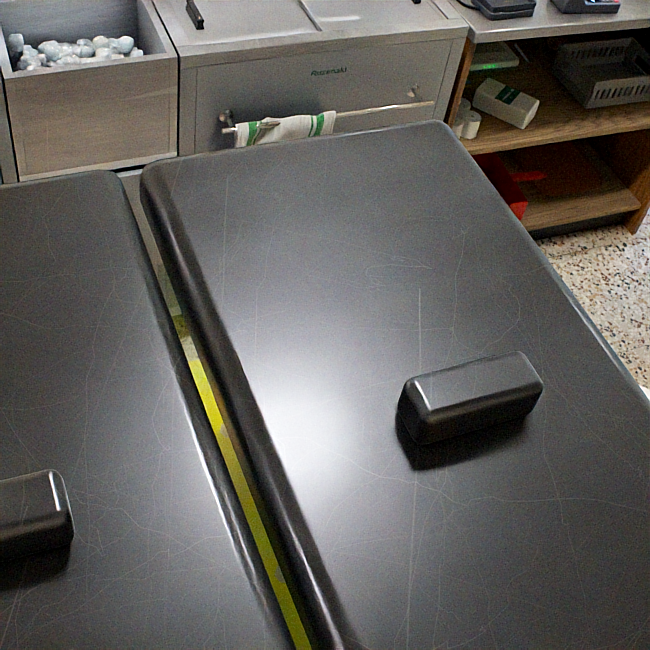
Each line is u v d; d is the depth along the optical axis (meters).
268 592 0.321
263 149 0.483
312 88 1.892
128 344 0.384
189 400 0.370
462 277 0.437
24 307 0.390
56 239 0.419
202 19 1.794
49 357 0.374
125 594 0.310
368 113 2.010
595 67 2.644
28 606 0.302
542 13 2.048
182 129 1.843
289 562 0.336
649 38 2.614
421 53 1.932
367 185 0.474
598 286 2.709
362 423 0.372
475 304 0.426
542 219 2.697
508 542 0.344
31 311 0.389
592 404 0.395
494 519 0.350
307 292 0.417
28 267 0.405
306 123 1.876
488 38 1.971
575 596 0.332
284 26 1.857
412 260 0.441
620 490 0.366
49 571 0.312
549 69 2.602
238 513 0.341
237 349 0.390
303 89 1.885
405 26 1.884
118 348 0.382
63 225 0.426
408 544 0.338
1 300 0.391
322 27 1.846
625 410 0.395
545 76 2.590
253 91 1.838
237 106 1.852
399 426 0.374
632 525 0.356
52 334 0.382
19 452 0.342
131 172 1.860
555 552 0.343
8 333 0.379
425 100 1.978
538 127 2.410
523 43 2.699
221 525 0.333
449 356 0.403
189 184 0.457
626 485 0.368
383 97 1.990
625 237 2.881
